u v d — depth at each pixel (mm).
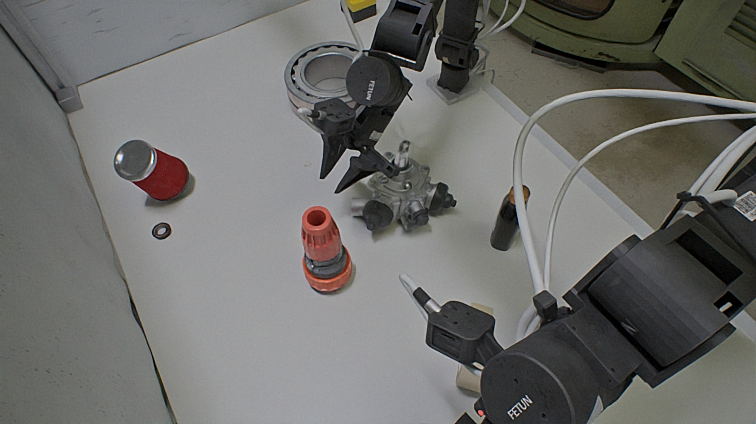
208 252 853
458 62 944
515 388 285
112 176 953
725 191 309
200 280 823
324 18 1216
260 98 1064
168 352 756
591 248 839
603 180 1850
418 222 820
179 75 1111
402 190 830
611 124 2007
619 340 302
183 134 1010
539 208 887
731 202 317
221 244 861
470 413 696
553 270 818
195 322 782
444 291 802
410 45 643
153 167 803
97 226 851
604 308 321
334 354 748
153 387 697
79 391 475
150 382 694
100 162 973
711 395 702
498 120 1010
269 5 1217
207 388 725
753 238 306
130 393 601
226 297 805
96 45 1063
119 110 1054
